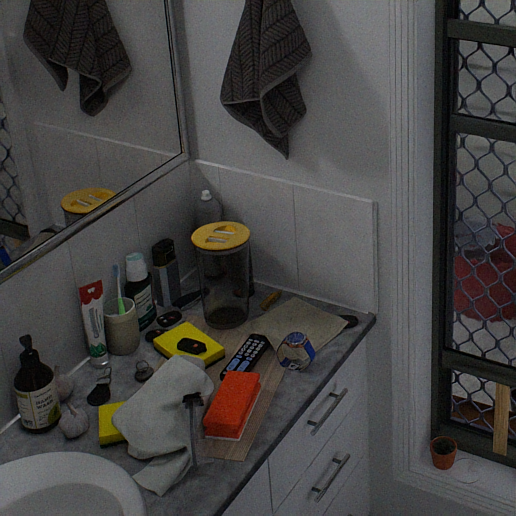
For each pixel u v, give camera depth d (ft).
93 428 5.950
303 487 6.623
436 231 6.954
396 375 7.185
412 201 6.525
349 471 7.376
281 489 6.300
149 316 6.902
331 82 6.462
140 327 6.835
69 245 6.217
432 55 6.349
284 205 7.042
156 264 7.002
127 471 5.620
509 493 7.283
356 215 6.781
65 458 5.644
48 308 6.133
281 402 6.180
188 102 7.097
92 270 6.470
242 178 7.119
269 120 6.435
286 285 7.354
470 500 7.369
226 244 6.624
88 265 6.423
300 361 6.565
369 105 6.400
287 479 6.360
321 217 6.931
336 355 6.631
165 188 7.078
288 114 6.534
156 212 7.026
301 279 7.260
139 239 6.899
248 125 6.764
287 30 6.156
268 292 7.329
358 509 7.702
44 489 5.447
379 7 6.073
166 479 5.487
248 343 6.626
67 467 5.578
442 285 7.144
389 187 6.520
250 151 7.020
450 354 7.375
